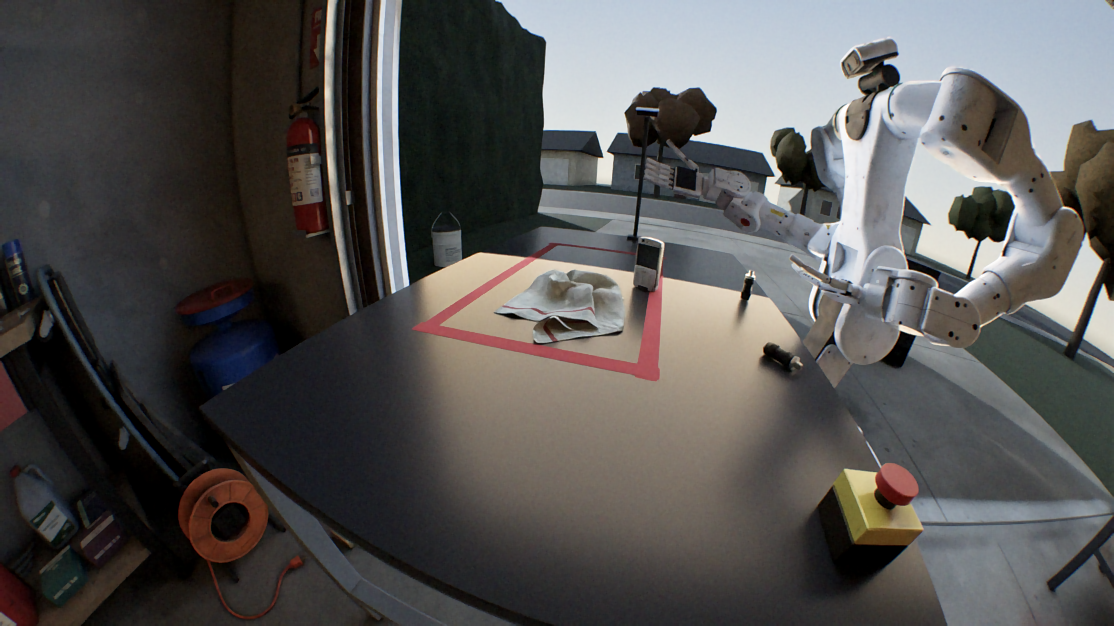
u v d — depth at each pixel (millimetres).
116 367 576
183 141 696
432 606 719
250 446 271
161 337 790
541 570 213
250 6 607
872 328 528
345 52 636
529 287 731
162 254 745
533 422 360
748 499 268
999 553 542
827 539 216
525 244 1145
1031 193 183
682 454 323
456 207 4821
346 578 536
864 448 313
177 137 666
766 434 347
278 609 587
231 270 1069
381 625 641
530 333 546
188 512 553
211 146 819
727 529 241
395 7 652
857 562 186
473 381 420
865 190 475
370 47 643
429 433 332
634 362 482
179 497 760
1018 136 162
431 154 3954
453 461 301
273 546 751
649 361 486
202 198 855
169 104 581
